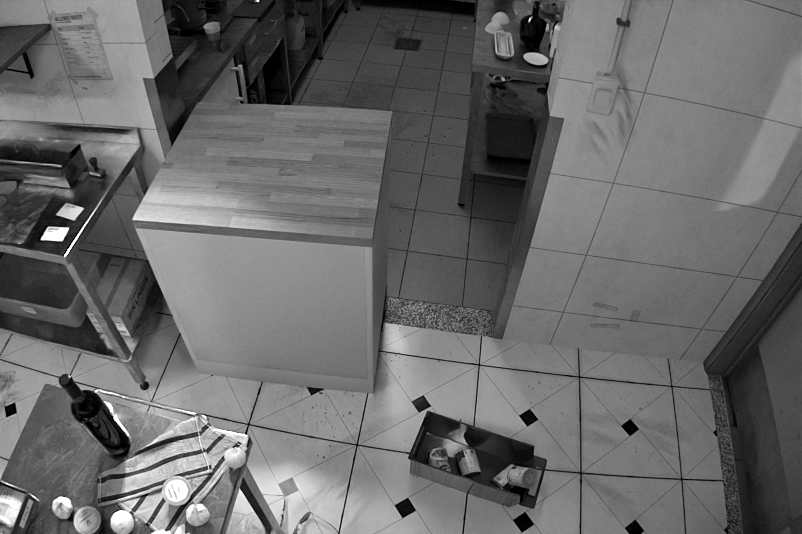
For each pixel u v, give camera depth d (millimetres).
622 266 2100
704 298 2156
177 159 1883
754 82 1454
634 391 2373
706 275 2060
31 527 1058
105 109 1910
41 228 1688
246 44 2610
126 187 2198
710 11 1336
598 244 2038
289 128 2008
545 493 2066
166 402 2267
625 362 2475
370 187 1808
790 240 1849
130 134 1957
